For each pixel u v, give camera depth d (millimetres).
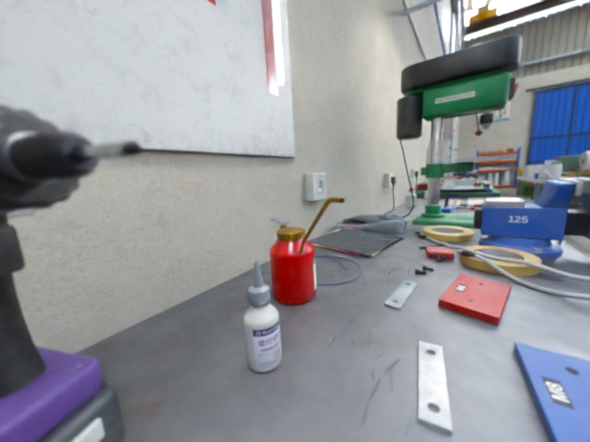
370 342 287
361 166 1133
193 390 235
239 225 533
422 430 187
